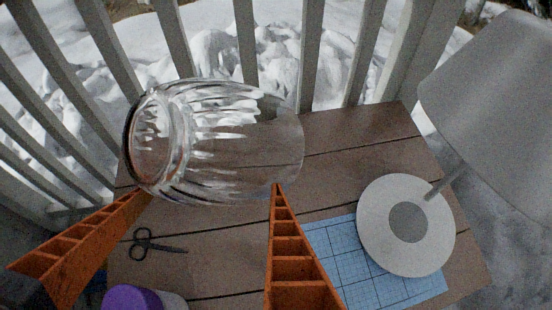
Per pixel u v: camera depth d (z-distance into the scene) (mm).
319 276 78
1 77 333
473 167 146
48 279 64
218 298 351
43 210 770
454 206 426
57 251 85
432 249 366
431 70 543
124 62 417
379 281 358
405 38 507
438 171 470
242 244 400
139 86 482
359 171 473
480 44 155
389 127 533
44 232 850
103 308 214
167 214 427
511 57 127
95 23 333
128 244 393
